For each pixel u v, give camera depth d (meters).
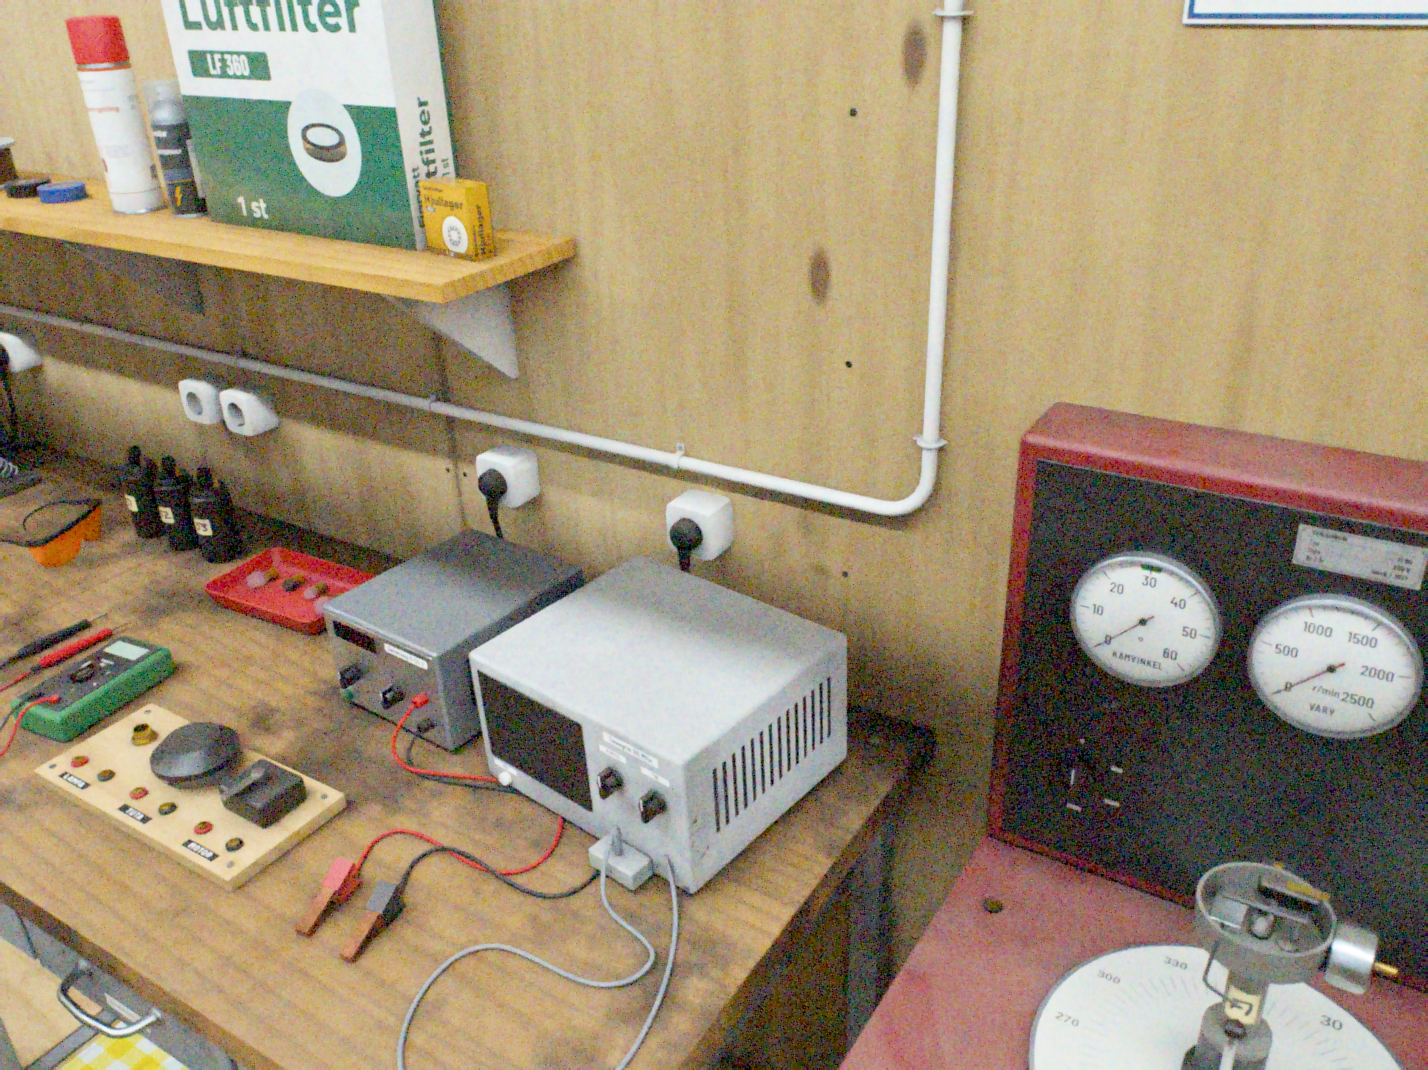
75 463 2.181
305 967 1.092
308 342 1.720
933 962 1.115
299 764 1.361
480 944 1.109
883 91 1.108
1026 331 1.127
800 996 1.711
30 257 2.036
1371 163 0.922
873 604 1.355
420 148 1.309
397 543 1.798
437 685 1.316
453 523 1.706
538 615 1.299
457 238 1.287
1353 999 1.060
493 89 1.354
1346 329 0.978
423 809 1.283
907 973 1.104
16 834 1.272
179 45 1.416
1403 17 0.871
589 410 1.473
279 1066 1.001
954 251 1.134
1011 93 1.047
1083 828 1.184
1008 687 1.168
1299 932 0.882
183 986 1.078
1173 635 1.040
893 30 1.081
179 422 1.991
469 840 1.236
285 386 1.792
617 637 1.252
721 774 1.121
